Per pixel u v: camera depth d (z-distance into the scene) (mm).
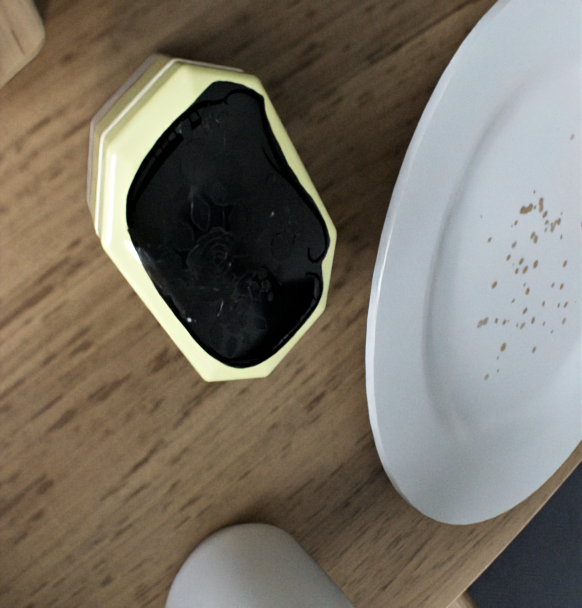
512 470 239
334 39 155
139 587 181
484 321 210
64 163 131
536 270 217
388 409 184
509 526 286
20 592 160
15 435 145
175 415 167
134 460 165
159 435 167
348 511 217
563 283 230
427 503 210
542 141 197
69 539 163
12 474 148
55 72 124
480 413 227
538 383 243
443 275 192
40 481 153
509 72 168
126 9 127
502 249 203
